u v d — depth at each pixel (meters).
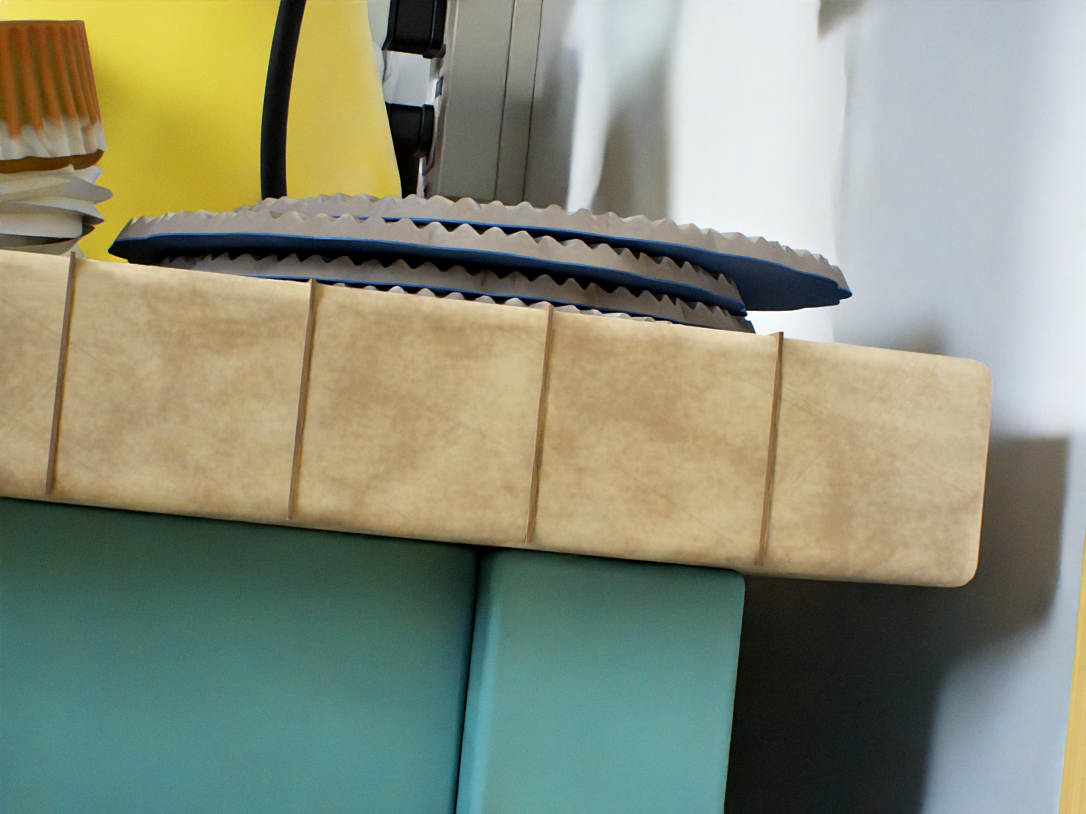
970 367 0.472
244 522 0.506
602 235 0.503
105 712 0.499
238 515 0.452
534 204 1.124
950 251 0.571
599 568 0.500
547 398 0.458
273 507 0.450
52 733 0.497
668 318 0.521
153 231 0.521
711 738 0.502
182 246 0.531
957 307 0.563
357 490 0.452
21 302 0.444
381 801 0.507
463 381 0.456
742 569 0.498
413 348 0.455
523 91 1.156
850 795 0.600
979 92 0.562
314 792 0.505
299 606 0.506
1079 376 0.489
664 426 0.461
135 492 0.447
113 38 0.784
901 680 0.574
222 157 0.779
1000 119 0.547
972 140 0.564
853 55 0.662
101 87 0.778
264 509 0.450
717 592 0.504
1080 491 0.482
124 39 0.785
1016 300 0.527
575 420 0.459
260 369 0.450
